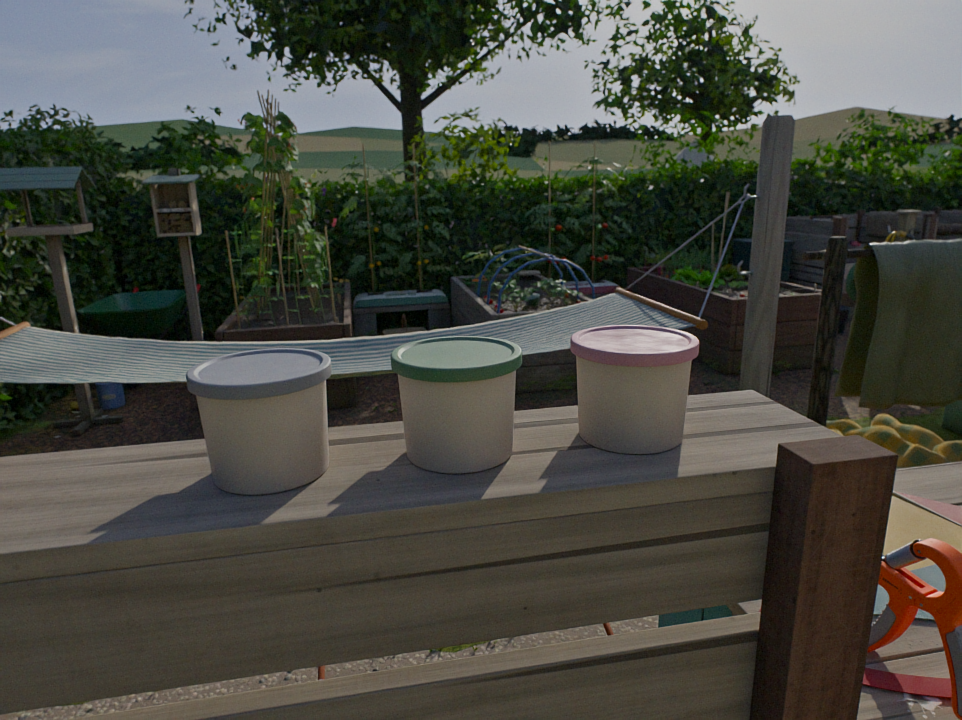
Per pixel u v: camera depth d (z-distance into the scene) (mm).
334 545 390
